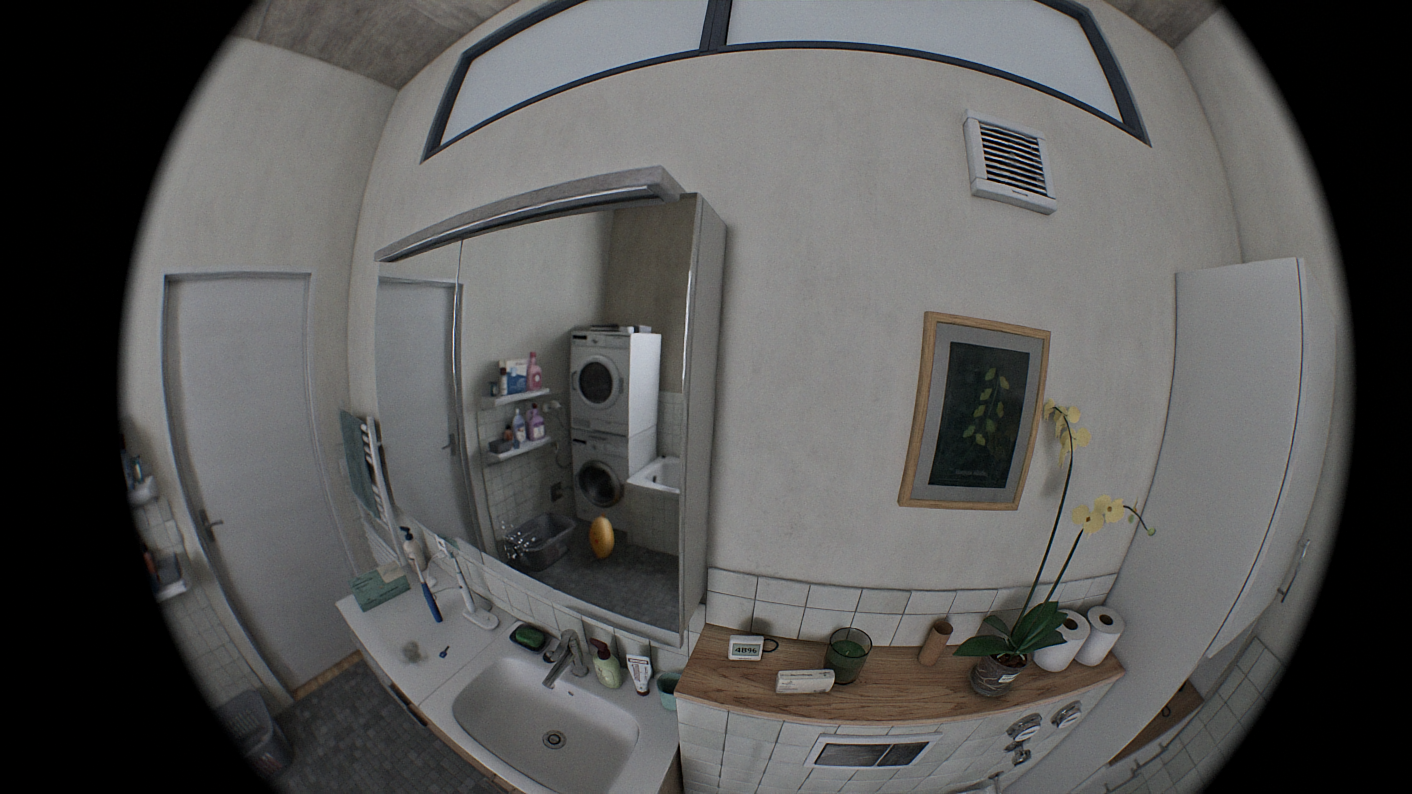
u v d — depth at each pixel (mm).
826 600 580
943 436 497
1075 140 364
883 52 448
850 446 551
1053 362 451
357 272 904
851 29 476
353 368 969
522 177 634
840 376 542
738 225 547
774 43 488
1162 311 356
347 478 967
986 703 357
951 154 447
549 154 611
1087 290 414
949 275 482
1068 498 461
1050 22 314
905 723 372
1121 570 413
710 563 635
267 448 548
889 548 555
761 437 582
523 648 698
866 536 562
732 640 538
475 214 455
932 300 494
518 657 666
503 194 651
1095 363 425
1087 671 315
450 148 691
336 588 792
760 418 578
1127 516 418
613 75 571
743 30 526
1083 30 275
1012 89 383
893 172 478
